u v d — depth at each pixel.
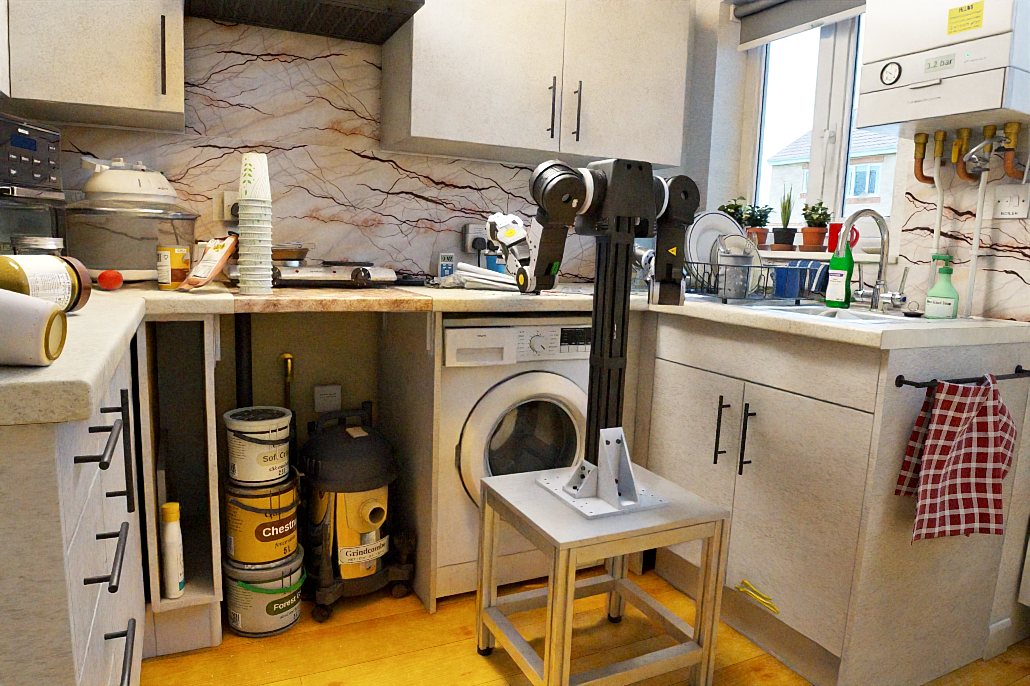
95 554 0.840
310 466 1.860
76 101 1.571
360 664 1.665
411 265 2.339
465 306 1.782
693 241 2.156
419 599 1.992
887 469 1.435
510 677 1.641
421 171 2.305
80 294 1.068
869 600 1.481
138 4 1.596
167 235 1.991
